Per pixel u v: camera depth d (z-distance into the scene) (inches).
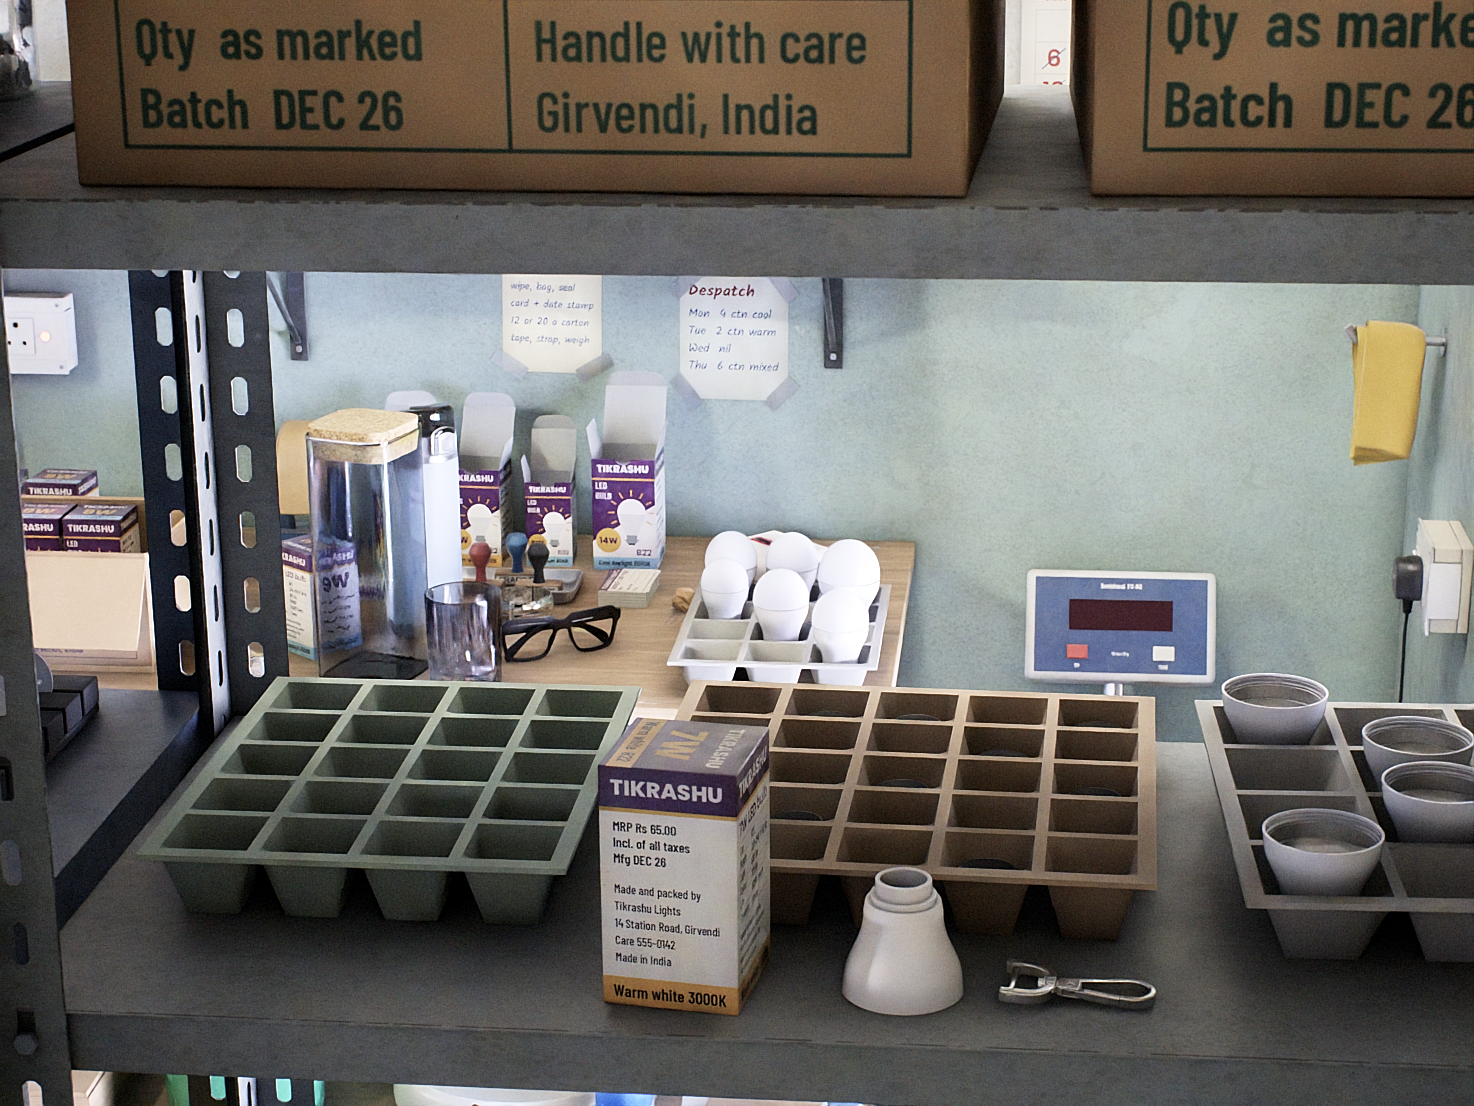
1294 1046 47.90
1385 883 51.11
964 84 43.82
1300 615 130.44
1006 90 57.40
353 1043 49.22
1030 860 52.60
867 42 43.82
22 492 126.46
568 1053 48.82
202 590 62.17
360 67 45.05
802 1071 48.45
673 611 120.87
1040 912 53.39
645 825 48.55
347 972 51.08
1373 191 44.03
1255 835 54.97
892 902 49.25
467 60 44.77
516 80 44.75
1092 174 44.31
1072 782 56.89
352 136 45.43
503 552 127.75
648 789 48.33
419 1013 49.43
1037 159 48.32
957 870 51.64
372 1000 49.95
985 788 57.14
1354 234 43.18
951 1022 48.91
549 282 129.55
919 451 130.08
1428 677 120.08
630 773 48.33
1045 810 54.44
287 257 45.10
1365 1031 48.42
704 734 49.83
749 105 44.36
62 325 130.94
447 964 51.38
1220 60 43.62
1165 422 128.44
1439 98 43.48
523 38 44.53
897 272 44.12
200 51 45.37
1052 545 130.72
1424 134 43.68
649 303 129.38
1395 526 128.72
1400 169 43.88
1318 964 51.04
